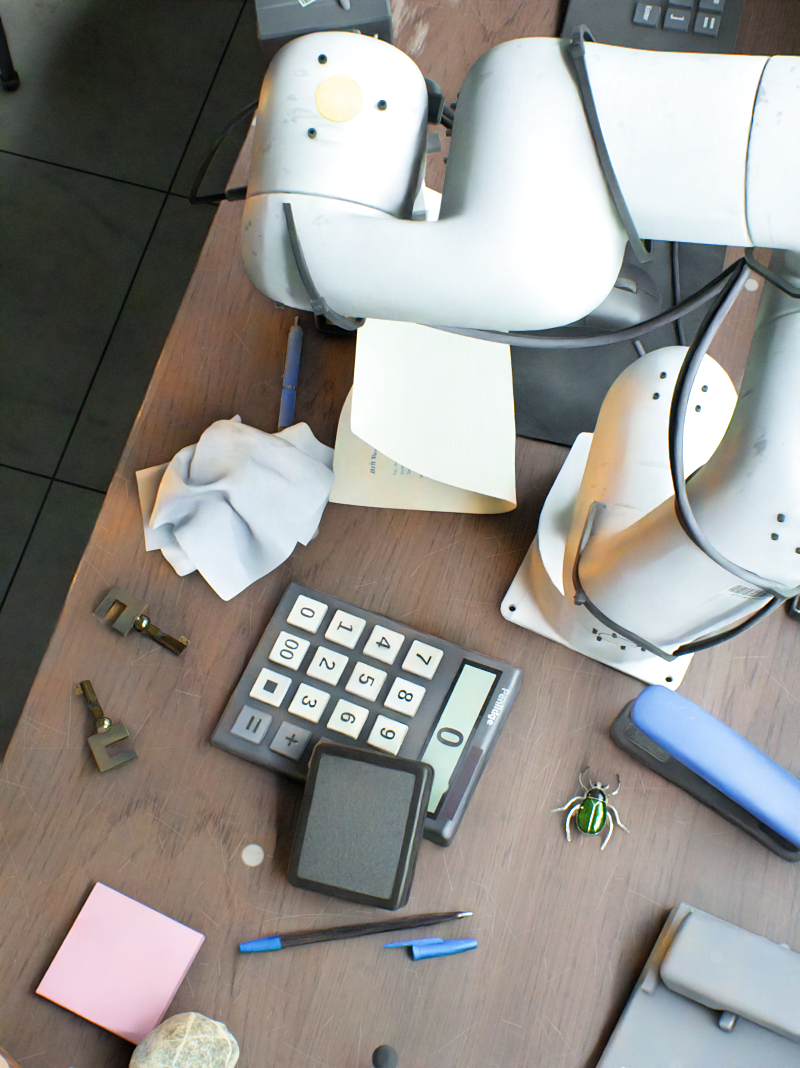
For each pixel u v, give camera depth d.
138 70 2.270
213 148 0.901
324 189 0.781
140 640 1.207
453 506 1.245
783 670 1.201
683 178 0.733
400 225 0.767
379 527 1.240
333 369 1.287
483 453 1.192
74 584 1.222
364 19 0.874
